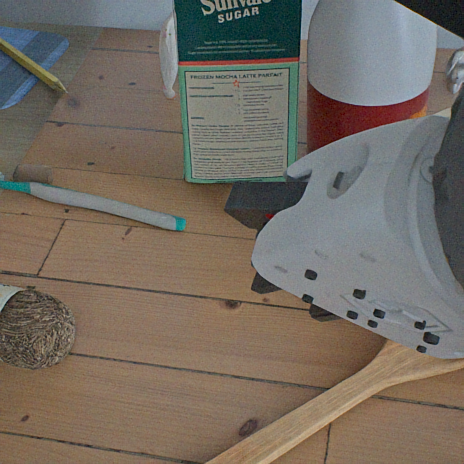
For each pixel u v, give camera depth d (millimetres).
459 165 233
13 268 680
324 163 325
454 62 704
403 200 281
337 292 341
